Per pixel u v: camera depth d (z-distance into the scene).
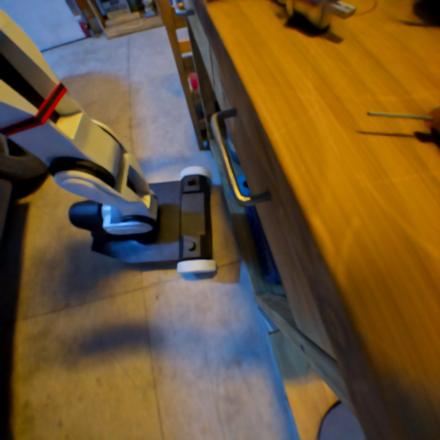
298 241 0.089
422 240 0.067
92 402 0.742
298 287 0.170
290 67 0.108
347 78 0.103
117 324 0.859
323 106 0.095
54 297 0.912
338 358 0.077
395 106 0.094
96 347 0.824
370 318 0.059
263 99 0.098
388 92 0.098
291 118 0.092
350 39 0.119
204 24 0.174
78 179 0.375
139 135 1.297
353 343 0.062
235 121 0.248
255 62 0.111
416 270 0.064
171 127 1.310
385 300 0.061
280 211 0.104
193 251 0.762
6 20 0.218
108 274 0.948
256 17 0.134
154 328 0.848
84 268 0.963
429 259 0.065
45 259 0.989
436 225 0.069
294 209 0.084
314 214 0.073
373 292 0.062
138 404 0.739
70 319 0.871
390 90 0.098
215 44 0.151
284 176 0.085
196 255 0.756
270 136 0.091
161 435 0.696
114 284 0.928
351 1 0.142
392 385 0.052
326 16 0.114
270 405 0.725
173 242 0.824
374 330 0.057
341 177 0.079
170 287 0.914
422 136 0.086
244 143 0.231
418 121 0.089
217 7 0.143
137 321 0.861
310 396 0.391
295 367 0.413
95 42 1.855
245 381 0.760
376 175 0.078
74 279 0.943
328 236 0.070
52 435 0.693
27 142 0.307
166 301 0.890
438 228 0.069
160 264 0.958
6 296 0.919
